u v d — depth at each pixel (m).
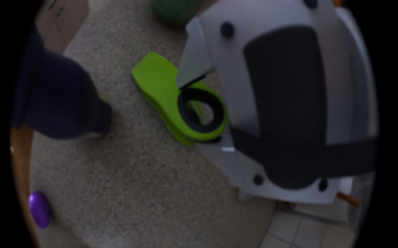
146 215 0.120
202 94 0.105
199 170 0.156
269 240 0.259
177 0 0.085
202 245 0.159
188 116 0.098
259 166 0.054
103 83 0.098
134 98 0.117
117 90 0.107
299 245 0.163
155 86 0.103
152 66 0.107
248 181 0.062
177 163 0.141
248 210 0.217
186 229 0.145
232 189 0.188
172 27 0.136
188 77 0.083
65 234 0.052
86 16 0.544
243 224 0.211
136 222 0.113
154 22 0.124
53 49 0.274
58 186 0.062
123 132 0.111
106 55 0.097
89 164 0.090
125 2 0.099
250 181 0.061
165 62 0.111
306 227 0.175
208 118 0.163
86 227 0.077
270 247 0.241
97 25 0.084
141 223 0.116
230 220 0.189
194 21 0.055
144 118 0.123
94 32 0.084
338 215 0.084
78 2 0.299
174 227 0.137
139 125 0.120
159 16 0.108
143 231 0.116
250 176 0.060
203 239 0.160
